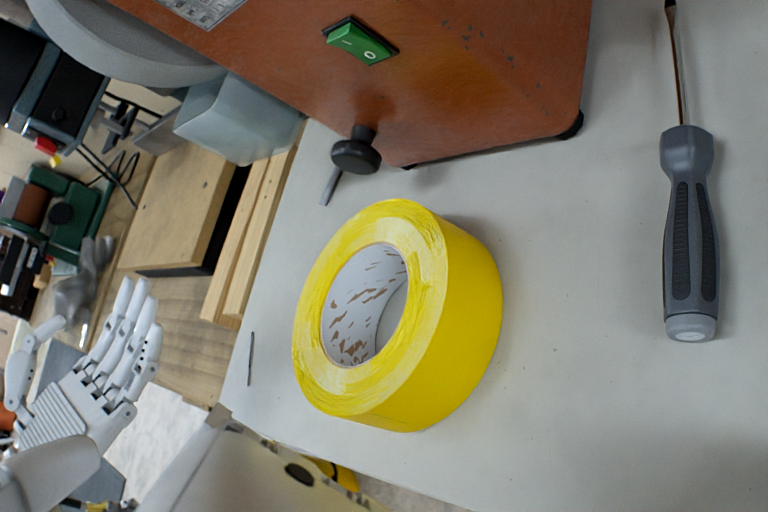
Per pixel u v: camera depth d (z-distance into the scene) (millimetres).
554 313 324
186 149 927
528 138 365
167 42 374
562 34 339
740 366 239
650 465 253
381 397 326
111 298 1161
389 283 419
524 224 363
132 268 941
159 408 2756
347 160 401
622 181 321
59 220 1413
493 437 323
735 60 288
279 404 481
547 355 318
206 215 756
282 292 539
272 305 544
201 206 777
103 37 344
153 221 919
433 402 337
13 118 713
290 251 555
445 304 319
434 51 305
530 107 333
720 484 225
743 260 254
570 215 340
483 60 304
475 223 394
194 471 84
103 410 404
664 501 241
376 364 338
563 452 289
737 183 268
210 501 75
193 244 749
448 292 321
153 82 403
